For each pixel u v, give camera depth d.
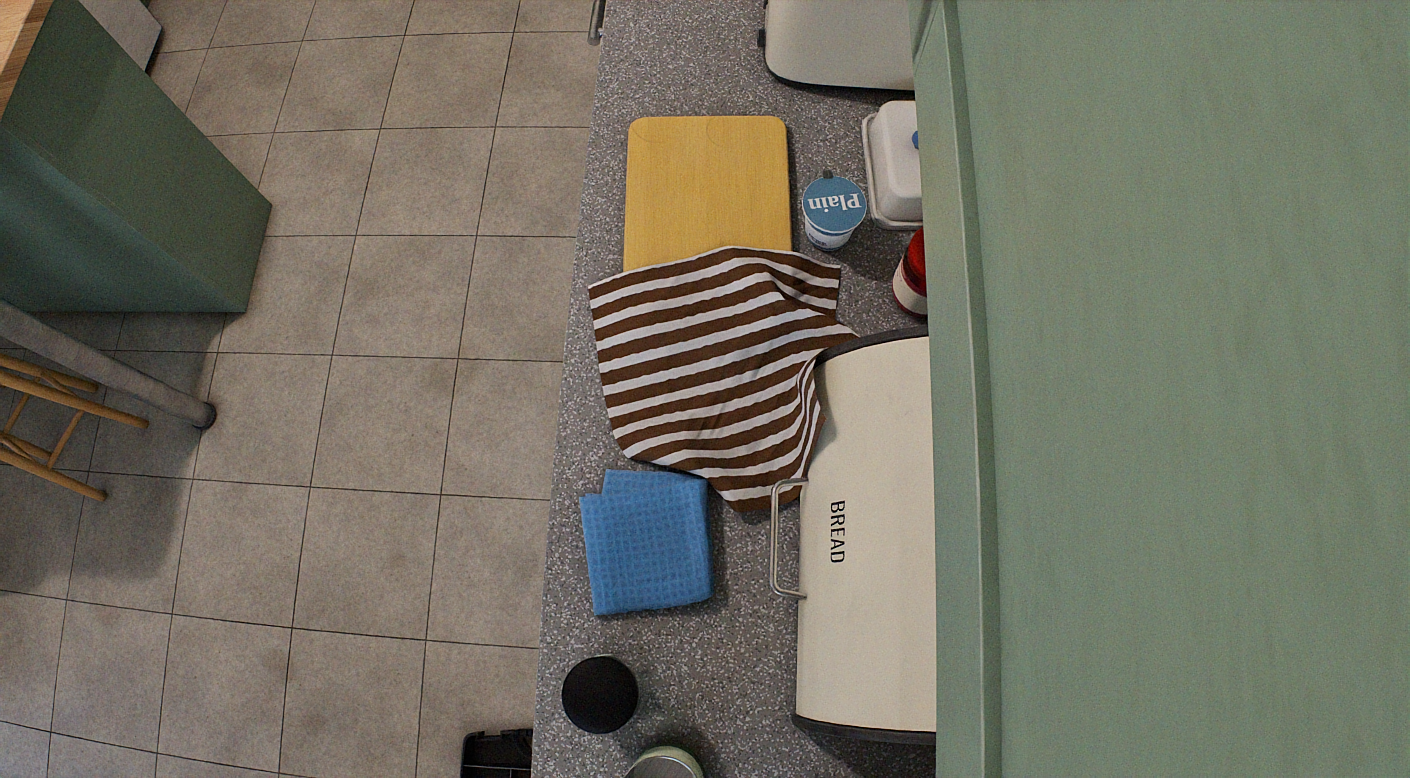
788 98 1.013
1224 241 0.159
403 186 1.992
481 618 1.704
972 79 0.351
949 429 0.353
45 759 1.572
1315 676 0.124
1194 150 0.170
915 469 0.718
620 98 1.009
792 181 0.978
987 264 0.329
